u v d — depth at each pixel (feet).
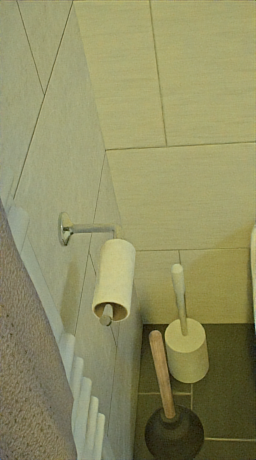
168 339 4.444
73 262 2.800
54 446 1.338
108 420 3.497
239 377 4.651
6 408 1.104
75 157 2.908
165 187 3.881
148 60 3.189
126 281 2.369
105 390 3.439
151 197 3.960
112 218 3.842
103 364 3.407
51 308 1.707
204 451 4.295
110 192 3.802
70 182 2.794
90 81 3.311
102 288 2.330
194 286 4.653
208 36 3.057
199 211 4.022
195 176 3.787
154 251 4.374
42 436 1.272
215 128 3.491
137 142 3.618
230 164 3.689
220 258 4.373
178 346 4.388
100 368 3.323
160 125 3.507
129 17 3.014
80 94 3.059
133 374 4.494
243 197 3.891
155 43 3.111
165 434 4.149
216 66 3.183
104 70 3.258
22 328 1.187
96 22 3.049
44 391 1.306
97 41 3.130
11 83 2.036
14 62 2.074
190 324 4.499
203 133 3.526
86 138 3.164
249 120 3.429
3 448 1.088
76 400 1.813
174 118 3.461
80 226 2.592
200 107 3.389
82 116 3.087
